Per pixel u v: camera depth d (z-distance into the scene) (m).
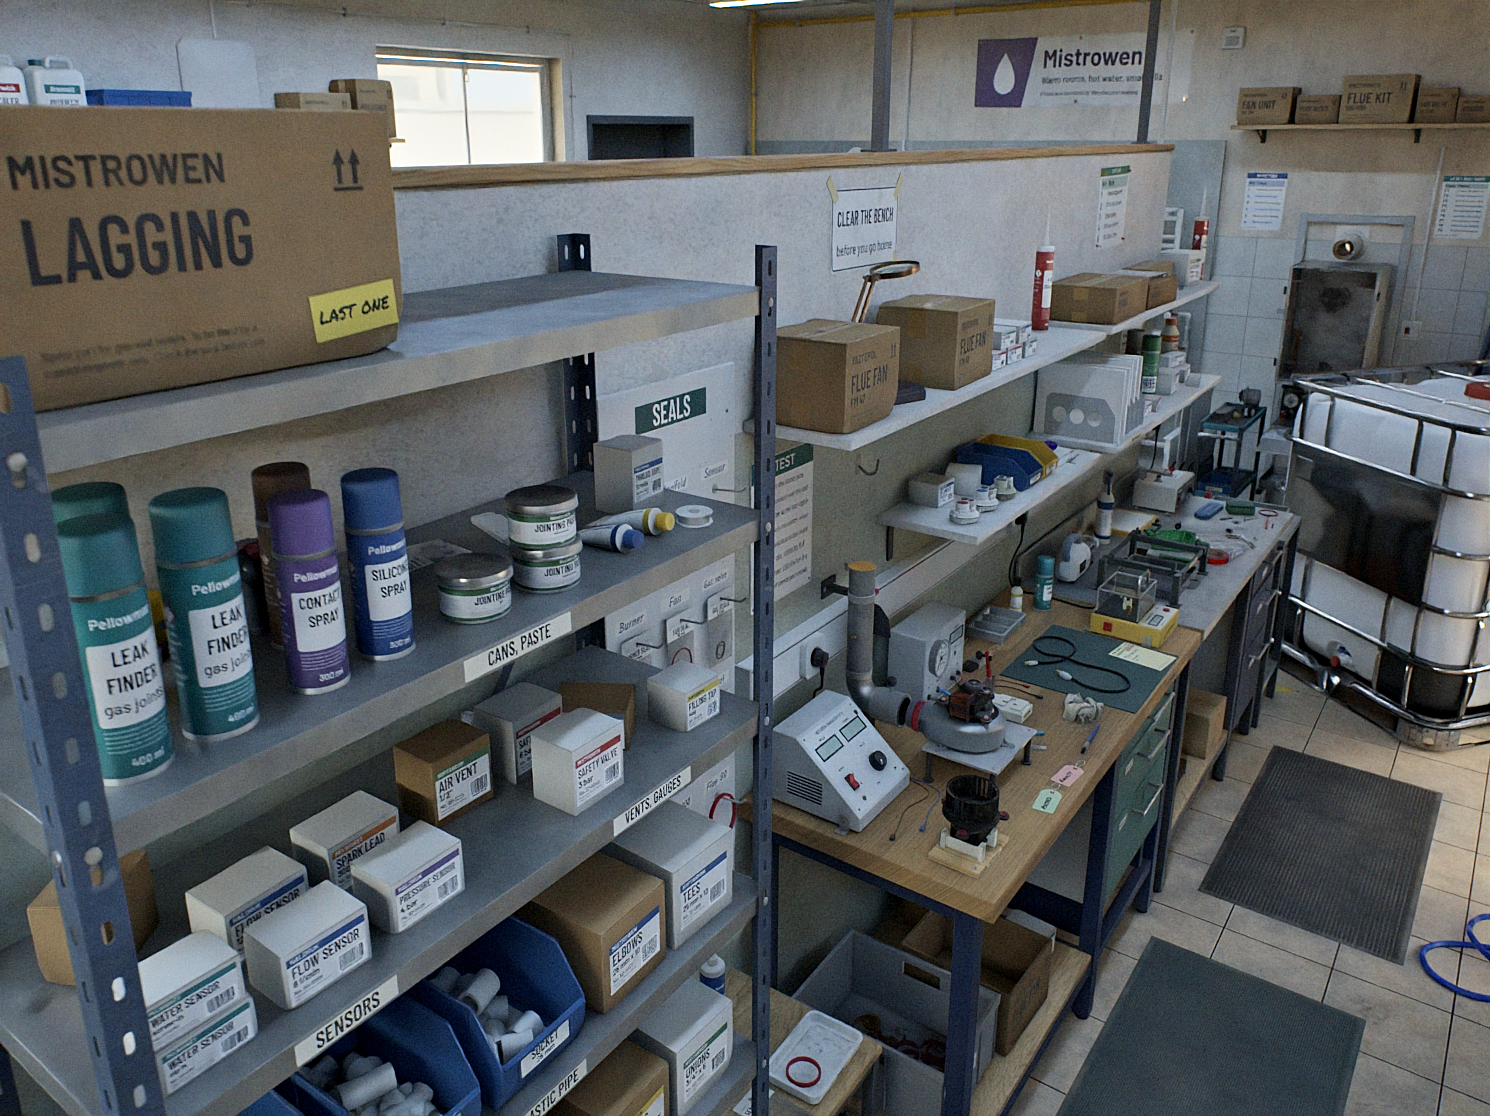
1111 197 3.736
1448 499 4.167
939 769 2.528
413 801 1.404
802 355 2.090
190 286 0.907
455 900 1.261
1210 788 4.136
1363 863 3.701
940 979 2.682
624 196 1.813
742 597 2.305
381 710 1.082
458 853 1.260
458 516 1.587
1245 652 4.100
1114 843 2.960
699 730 1.618
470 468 1.644
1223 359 6.465
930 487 2.773
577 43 6.538
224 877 1.198
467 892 1.274
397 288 1.064
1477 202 5.582
